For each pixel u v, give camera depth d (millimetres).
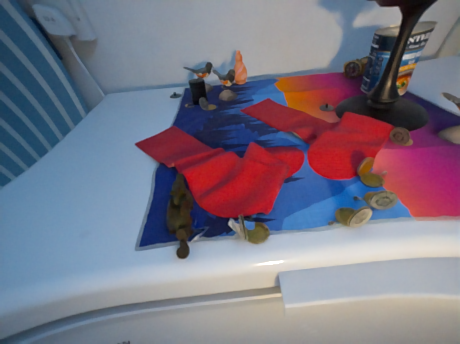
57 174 381
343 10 712
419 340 392
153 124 496
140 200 322
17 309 242
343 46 769
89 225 294
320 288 234
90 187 350
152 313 285
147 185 345
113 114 548
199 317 306
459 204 281
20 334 284
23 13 618
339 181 323
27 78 682
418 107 442
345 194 304
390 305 235
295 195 308
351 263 251
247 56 763
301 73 808
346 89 560
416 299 229
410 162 342
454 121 422
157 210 304
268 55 766
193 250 257
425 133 400
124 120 520
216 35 721
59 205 325
